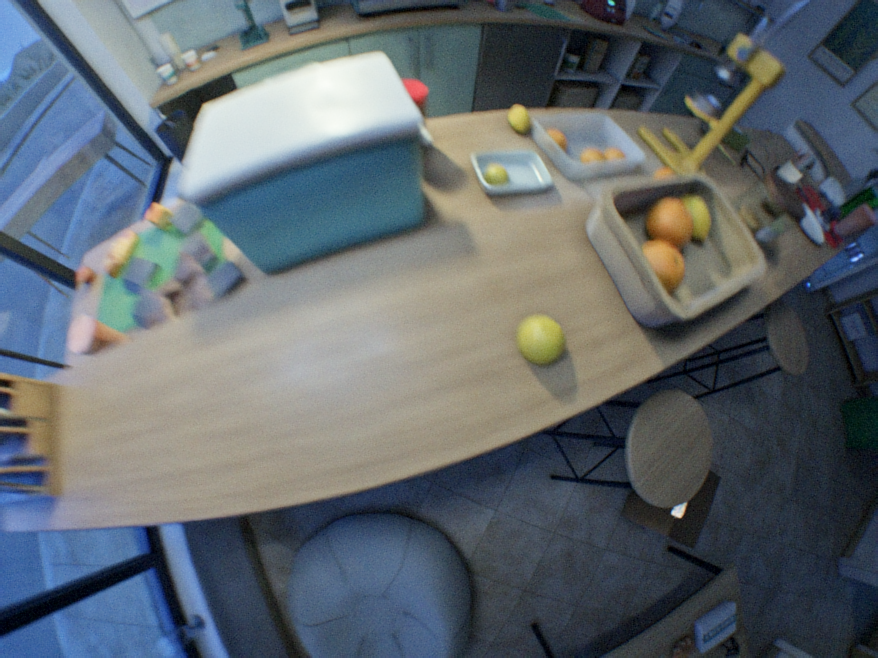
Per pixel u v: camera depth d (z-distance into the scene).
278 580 1.024
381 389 0.318
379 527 1.044
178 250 0.514
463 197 0.592
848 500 1.015
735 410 1.309
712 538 1.070
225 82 1.274
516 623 0.986
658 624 0.651
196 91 1.227
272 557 1.061
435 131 0.665
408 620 0.847
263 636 0.790
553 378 0.325
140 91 0.859
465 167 0.622
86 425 0.278
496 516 1.168
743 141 0.718
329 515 1.150
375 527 1.046
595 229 0.361
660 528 0.876
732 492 1.149
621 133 0.712
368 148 0.350
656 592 0.996
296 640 0.917
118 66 0.689
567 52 1.404
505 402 0.316
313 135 0.315
